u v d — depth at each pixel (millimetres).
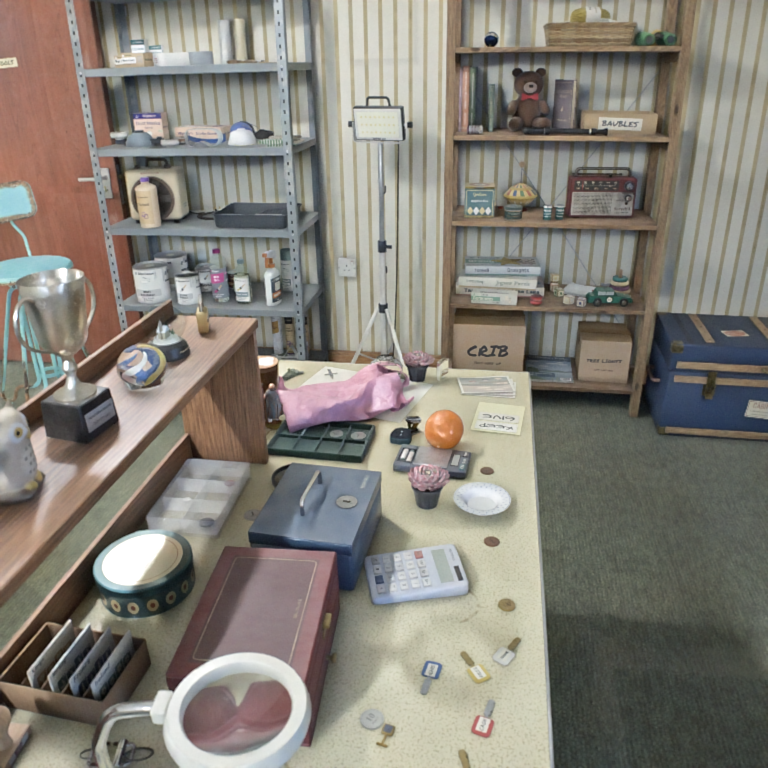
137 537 1067
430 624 965
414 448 1376
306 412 1457
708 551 2236
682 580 2115
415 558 1070
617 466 2719
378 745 792
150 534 1074
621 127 2713
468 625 962
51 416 839
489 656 910
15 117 3201
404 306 3450
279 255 3445
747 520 2381
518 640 932
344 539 1002
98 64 3035
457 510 1210
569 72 2887
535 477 1302
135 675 865
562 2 2781
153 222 3028
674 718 1665
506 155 3070
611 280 3125
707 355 2758
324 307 3474
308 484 1081
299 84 3087
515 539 1134
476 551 1108
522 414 1528
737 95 2815
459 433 1367
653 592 2070
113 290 3502
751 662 1814
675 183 3000
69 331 795
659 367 2989
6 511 713
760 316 3178
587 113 2904
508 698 848
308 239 3385
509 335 3081
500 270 3060
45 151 3248
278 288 3151
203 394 1314
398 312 3468
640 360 2974
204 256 3513
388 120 2779
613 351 3054
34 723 821
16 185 3159
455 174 3082
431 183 3176
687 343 2766
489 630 953
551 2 2788
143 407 928
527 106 2820
